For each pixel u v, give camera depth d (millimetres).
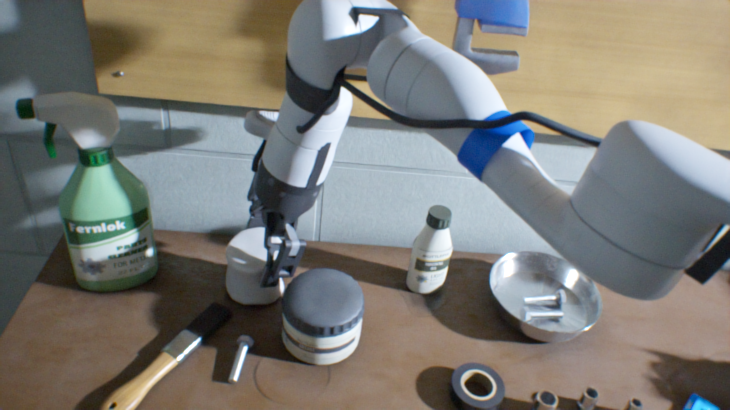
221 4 666
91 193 683
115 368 680
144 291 777
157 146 795
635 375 758
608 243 396
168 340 719
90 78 736
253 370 699
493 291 789
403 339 762
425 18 680
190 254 840
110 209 699
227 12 671
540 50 706
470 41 641
